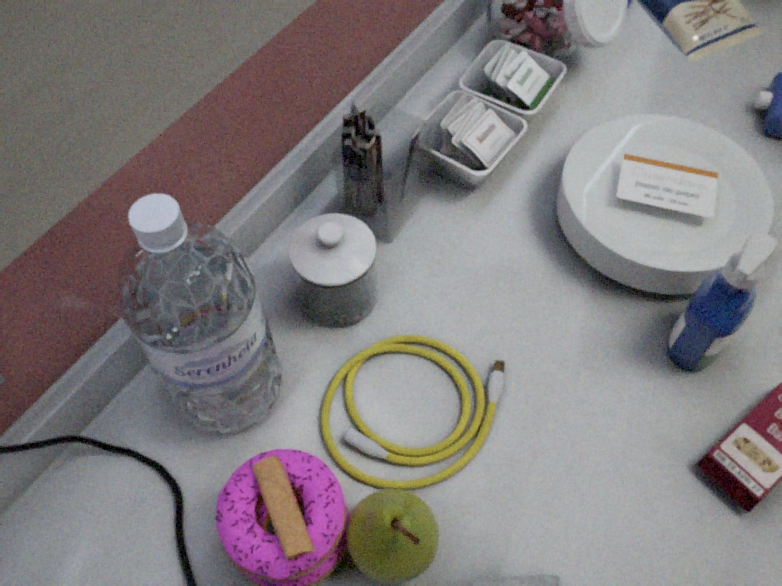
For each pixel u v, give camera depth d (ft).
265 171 2.591
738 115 3.036
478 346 2.464
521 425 2.310
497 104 2.841
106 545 2.124
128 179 2.028
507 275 2.618
